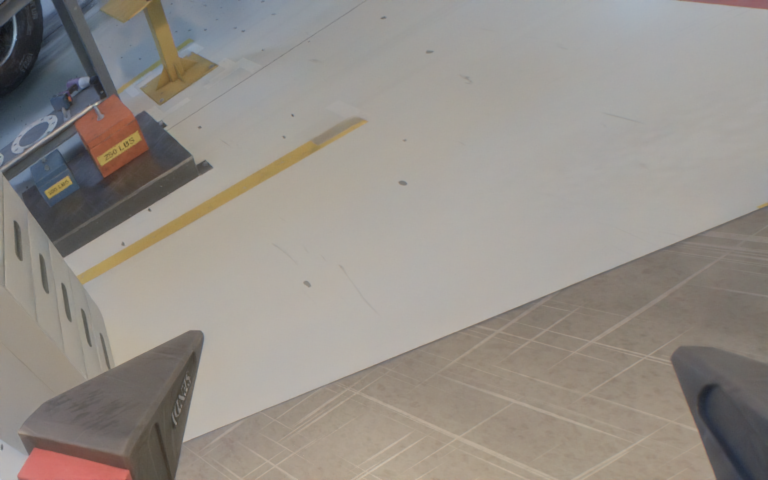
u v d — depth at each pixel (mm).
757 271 218
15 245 1147
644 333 228
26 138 2690
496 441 236
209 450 319
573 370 235
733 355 72
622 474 206
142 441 88
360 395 285
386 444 262
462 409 252
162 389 100
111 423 91
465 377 259
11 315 977
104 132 1937
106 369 1399
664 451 203
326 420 287
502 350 257
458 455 242
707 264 230
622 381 223
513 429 235
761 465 62
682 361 75
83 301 1510
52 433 93
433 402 261
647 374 219
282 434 297
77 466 88
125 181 1971
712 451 69
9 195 1245
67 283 1416
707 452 69
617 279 246
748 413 63
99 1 4150
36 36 3393
